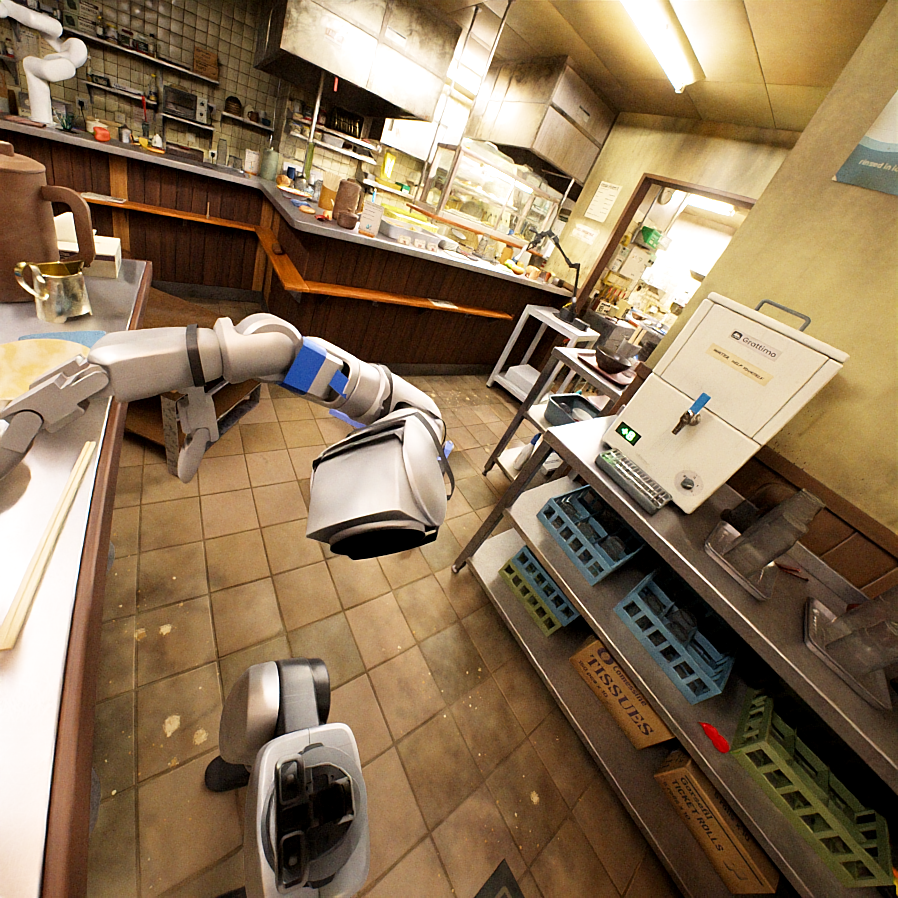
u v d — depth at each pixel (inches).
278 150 124.02
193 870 21.91
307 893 9.01
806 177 32.00
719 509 36.98
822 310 31.72
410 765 32.09
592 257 107.11
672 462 33.79
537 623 44.85
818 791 23.47
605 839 30.76
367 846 10.35
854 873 19.65
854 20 36.85
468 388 110.70
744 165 73.27
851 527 29.87
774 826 22.16
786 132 66.38
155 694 29.92
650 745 33.60
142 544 40.91
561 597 41.89
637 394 36.77
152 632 33.97
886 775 16.82
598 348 58.35
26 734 6.59
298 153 127.07
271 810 9.45
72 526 10.64
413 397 14.75
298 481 58.71
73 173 68.92
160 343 8.64
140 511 44.27
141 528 42.45
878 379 28.45
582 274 110.27
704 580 26.17
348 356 13.14
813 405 32.51
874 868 18.46
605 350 61.56
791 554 33.34
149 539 41.75
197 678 32.24
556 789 33.58
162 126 116.38
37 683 7.35
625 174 96.78
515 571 47.71
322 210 77.74
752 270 36.56
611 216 101.21
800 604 27.15
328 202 79.42
